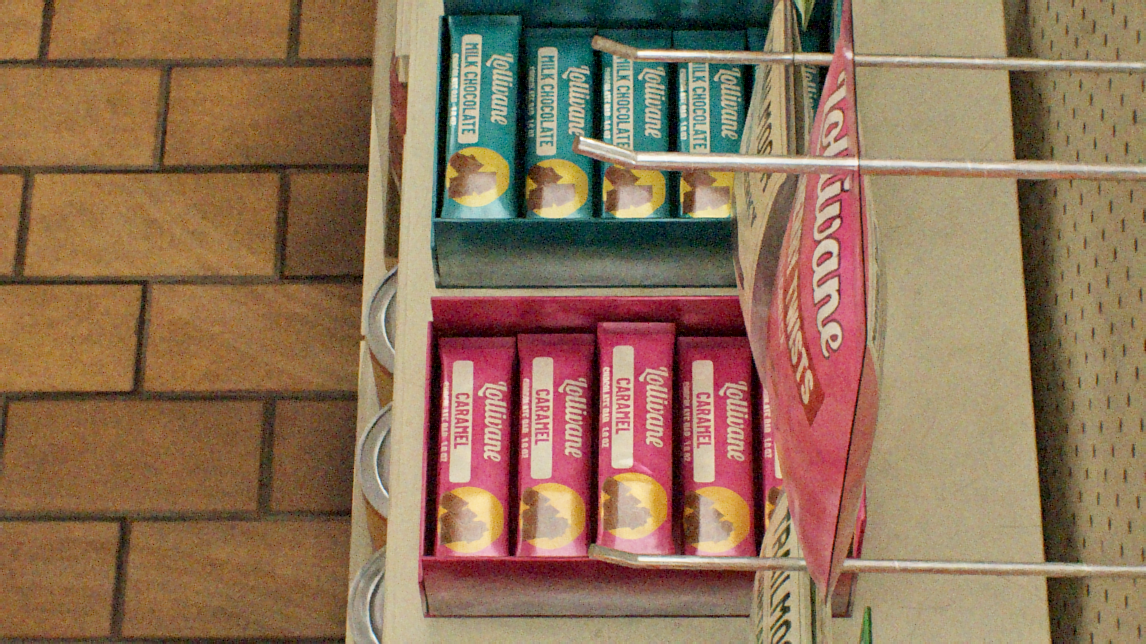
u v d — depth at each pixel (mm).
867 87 1626
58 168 2346
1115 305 1359
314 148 2350
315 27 2406
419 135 1617
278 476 2211
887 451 1518
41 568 2178
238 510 2198
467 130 1549
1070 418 1502
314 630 2150
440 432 1482
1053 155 1562
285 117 2365
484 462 1471
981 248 1575
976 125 1613
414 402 1538
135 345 2267
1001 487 1507
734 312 1495
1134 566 1065
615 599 1456
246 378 2251
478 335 1518
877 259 847
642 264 1545
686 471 1467
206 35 2405
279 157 2347
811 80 1577
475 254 1537
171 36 2405
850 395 821
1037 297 1626
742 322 1504
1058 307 1544
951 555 1489
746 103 1618
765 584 1117
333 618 2154
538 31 1603
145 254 2306
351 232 2312
